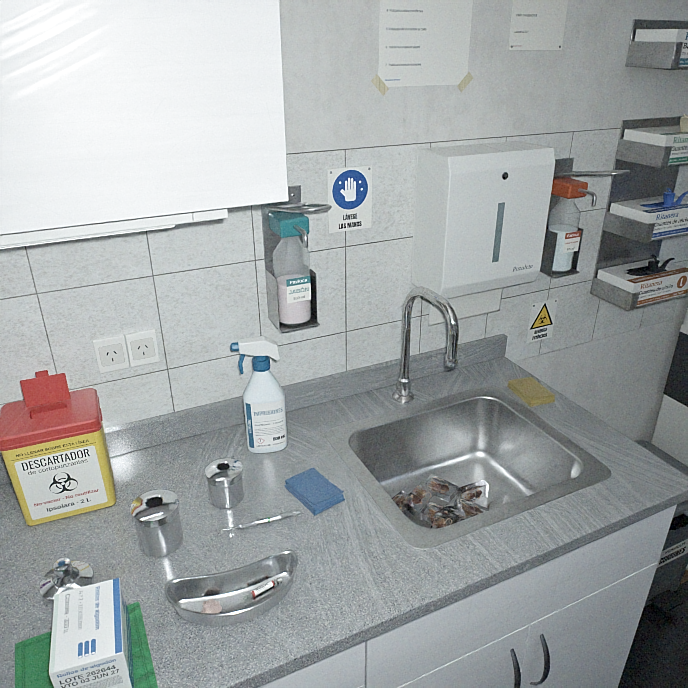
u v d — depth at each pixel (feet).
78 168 2.349
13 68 2.127
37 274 3.424
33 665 2.666
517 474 4.594
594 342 5.902
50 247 3.397
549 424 4.341
